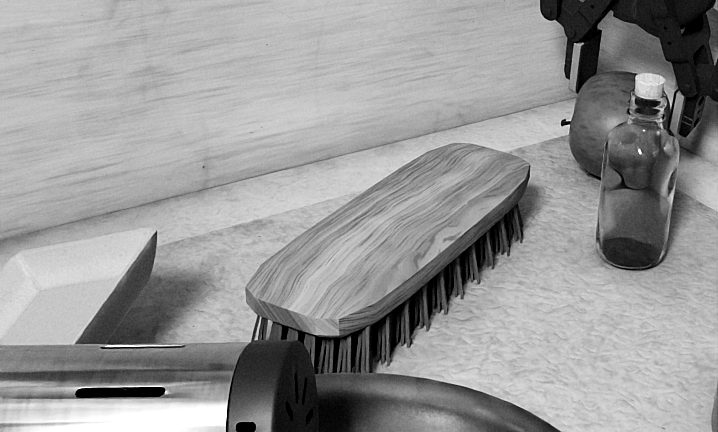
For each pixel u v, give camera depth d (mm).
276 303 468
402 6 664
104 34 553
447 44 700
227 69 606
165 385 326
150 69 577
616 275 589
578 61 670
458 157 595
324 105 658
